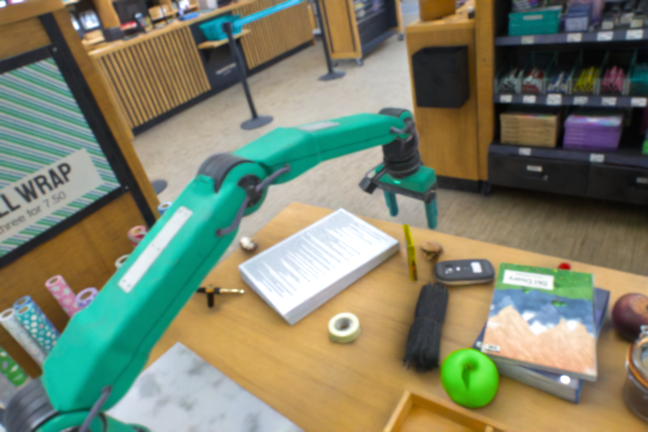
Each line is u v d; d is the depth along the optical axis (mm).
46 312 1118
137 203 1261
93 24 6065
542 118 1893
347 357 744
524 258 849
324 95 4413
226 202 507
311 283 877
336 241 978
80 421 450
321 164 3091
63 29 1021
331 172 2954
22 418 438
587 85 1765
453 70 1917
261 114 4335
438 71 1961
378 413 645
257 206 550
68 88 1050
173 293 489
